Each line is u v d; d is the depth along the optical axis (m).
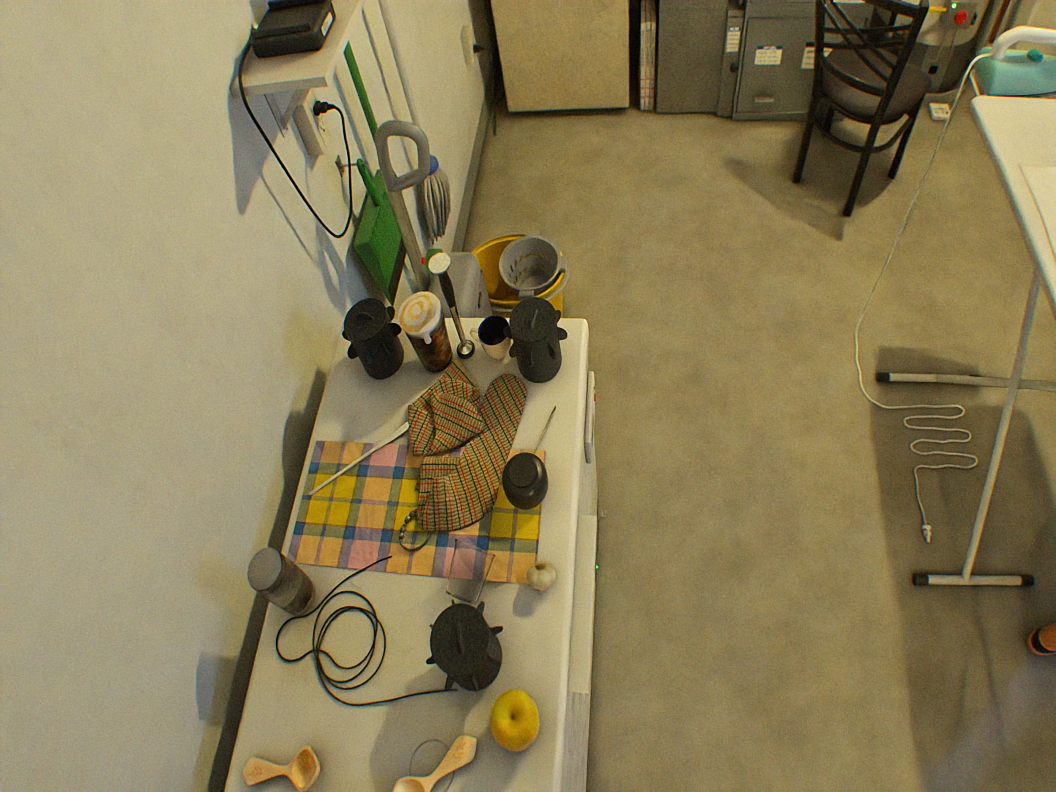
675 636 1.756
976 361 2.049
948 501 1.834
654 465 2.017
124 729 0.804
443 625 0.880
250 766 0.909
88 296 0.751
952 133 2.596
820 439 1.988
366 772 0.902
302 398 1.320
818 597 1.754
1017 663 1.587
